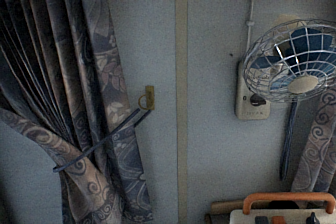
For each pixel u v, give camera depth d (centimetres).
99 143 54.4
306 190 70.5
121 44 55.5
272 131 71.7
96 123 54.5
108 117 53.7
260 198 55.6
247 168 74.8
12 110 48.9
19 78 45.7
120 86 53.1
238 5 57.2
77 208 57.6
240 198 78.6
